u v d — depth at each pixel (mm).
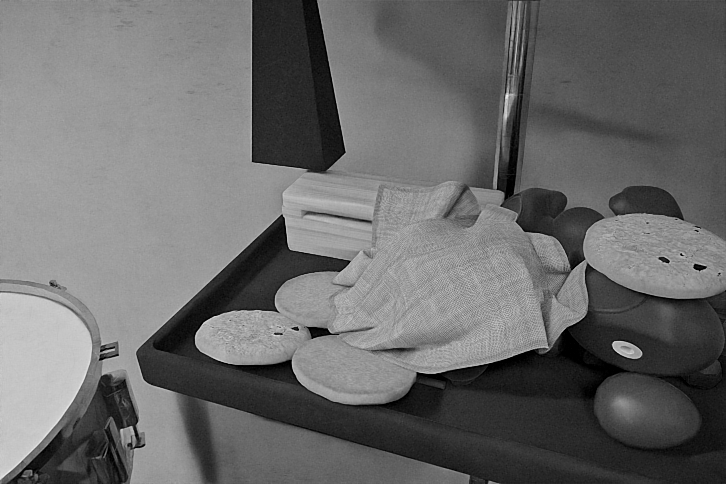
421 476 1067
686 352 306
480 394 383
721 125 740
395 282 388
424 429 338
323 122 540
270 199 796
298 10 495
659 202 434
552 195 462
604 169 770
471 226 459
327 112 546
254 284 503
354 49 698
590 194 788
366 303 402
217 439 1024
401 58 702
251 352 382
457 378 378
